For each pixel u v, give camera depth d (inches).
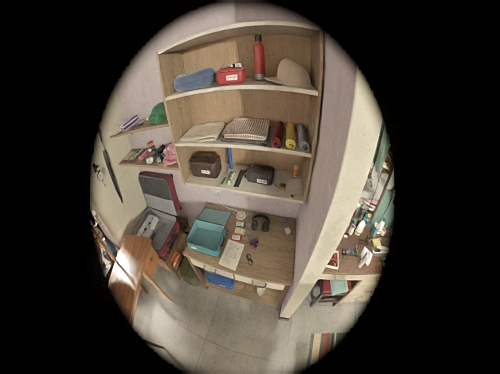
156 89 41.24
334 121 17.26
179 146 40.68
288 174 44.21
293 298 37.91
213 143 35.43
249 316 57.20
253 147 33.06
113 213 52.92
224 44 29.91
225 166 49.22
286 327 51.87
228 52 31.00
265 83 26.57
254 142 32.75
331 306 53.36
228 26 19.95
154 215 75.07
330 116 19.04
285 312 47.58
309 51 25.56
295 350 44.23
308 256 26.94
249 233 51.69
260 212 58.60
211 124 41.93
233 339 50.61
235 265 44.54
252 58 30.66
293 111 35.29
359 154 13.19
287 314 48.77
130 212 64.13
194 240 51.15
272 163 45.54
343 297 46.11
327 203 19.50
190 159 47.13
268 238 50.02
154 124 37.87
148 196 68.64
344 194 16.51
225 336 51.57
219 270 46.87
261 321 55.20
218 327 54.30
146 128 38.00
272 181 40.77
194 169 44.99
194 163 43.90
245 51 30.00
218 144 35.10
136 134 55.11
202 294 64.76
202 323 55.34
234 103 38.65
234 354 46.10
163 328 51.68
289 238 49.11
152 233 65.41
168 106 33.23
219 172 45.59
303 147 29.81
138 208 69.84
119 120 50.06
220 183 43.76
